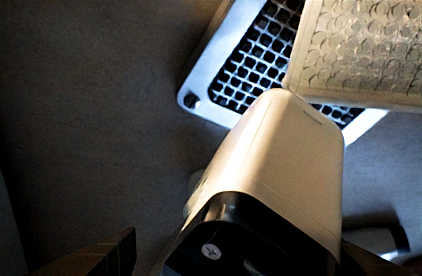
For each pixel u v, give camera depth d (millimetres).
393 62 251
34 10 261
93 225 449
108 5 259
